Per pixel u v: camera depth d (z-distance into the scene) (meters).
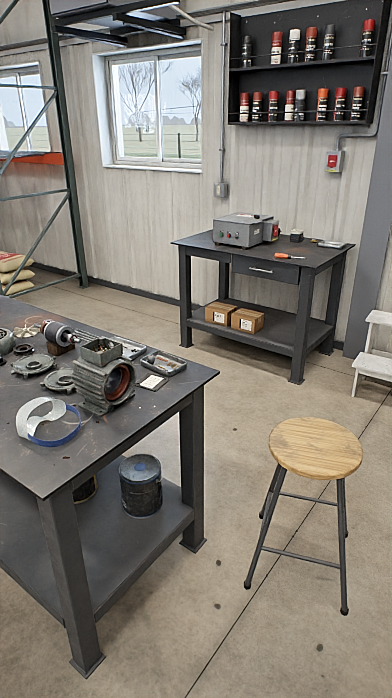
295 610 1.700
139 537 1.705
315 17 2.861
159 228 4.323
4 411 1.394
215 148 3.650
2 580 1.828
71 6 3.033
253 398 3.003
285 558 1.903
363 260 3.147
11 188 5.524
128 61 3.995
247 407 2.910
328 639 1.604
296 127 3.203
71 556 1.276
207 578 1.824
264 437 2.632
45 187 5.125
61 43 4.182
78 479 1.212
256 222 3.049
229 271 3.992
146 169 4.125
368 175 3.035
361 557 1.902
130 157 4.383
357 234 3.222
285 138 3.279
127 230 4.565
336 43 2.844
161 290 4.615
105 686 1.479
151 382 1.531
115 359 1.358
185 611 1.702
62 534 1.220
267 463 2.432
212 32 3.315
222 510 2.142
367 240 3.081
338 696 1.445
